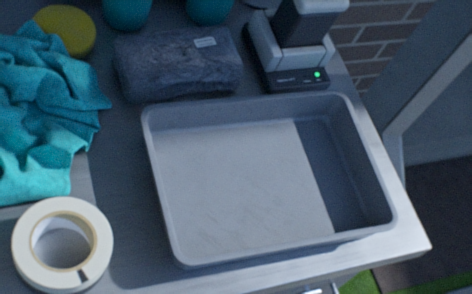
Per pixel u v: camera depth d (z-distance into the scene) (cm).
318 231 94.5
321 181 99.3
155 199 90.4
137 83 92.9
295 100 100.1
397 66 218.0
